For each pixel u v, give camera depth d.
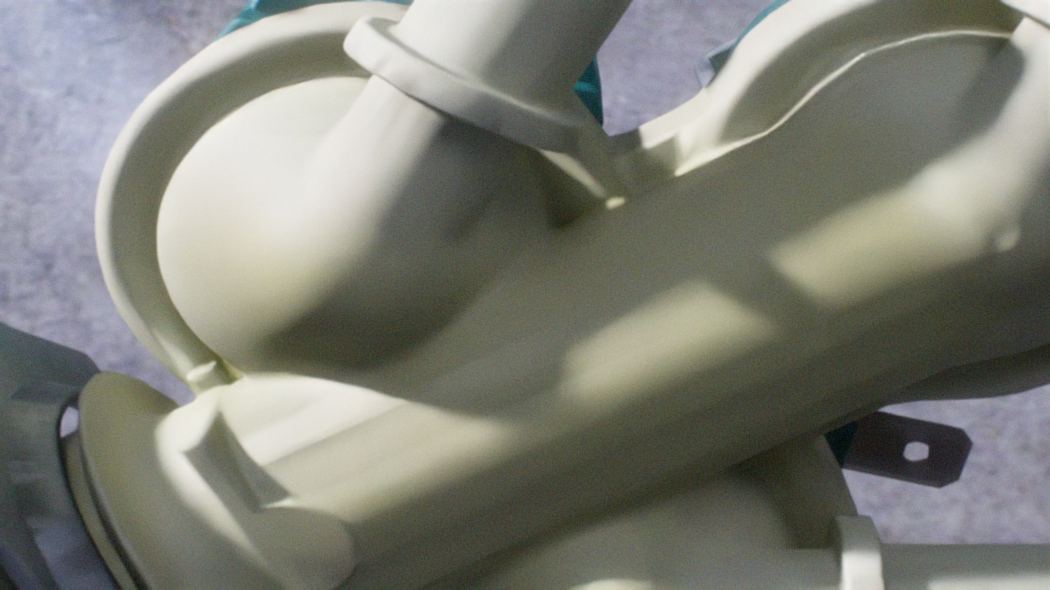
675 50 0.242
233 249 0.142
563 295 0.143
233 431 0.146
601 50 0.242
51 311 0.232
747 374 0.141
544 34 0.135
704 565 0.147
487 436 0.142
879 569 0.144
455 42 0.135
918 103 0.141
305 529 0.143
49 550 0.140
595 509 0.146
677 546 0.147
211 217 0.144
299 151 0.142
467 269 0.143
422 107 0.136
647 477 0.145
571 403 0.141
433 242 0.140
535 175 0.150
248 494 0.143
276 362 0.147
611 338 0.141
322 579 0.144
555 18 0.135
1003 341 0.146
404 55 0.134
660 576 0.146
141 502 0.145
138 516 0.144
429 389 0.143
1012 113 0.137
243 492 0.143
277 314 0.141
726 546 0.149
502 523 0.144
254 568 0.144
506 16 0.134
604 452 0.142
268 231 0.140
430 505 0.143
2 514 0.138
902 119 0.141
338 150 0.139
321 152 0.141
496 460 0.142
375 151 0.138
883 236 0.138
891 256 0.138
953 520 0.219
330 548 0.144
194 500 0.145
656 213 0.144
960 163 0.138
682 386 0.141
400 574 0.146
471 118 0.134
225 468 0.143
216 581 0.144
